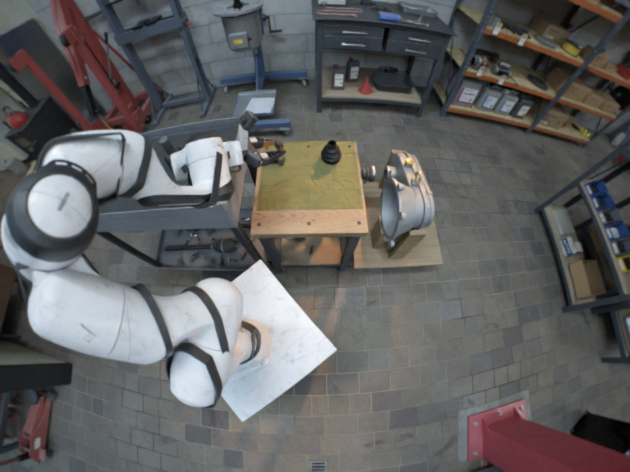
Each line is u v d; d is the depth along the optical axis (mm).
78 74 1230
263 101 1816
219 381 362
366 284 1406
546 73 1517
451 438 1008
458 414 1067
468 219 1565
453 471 919
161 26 1258
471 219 1566
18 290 1352
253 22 1191
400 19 1173
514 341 1209
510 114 1867
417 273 1424
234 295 422
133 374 1171
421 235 1023
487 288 1364
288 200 914
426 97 1751
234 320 409
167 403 1115
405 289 1387
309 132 1884
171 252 1358
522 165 1791
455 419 1055
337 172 962
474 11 1258
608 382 987
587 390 994
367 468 974
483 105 1818
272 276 801
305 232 864
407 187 969
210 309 373
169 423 1065
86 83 1319
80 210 184
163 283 1415
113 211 710
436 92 2167
